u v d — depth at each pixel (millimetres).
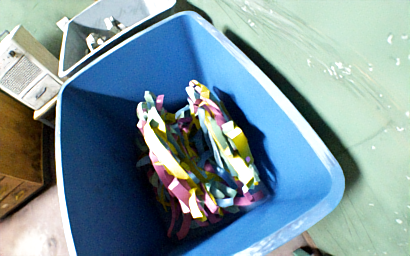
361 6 111
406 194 143
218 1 355
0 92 957
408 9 75
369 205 224
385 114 145
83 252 191
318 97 251
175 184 260
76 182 260
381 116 152
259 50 339
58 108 313
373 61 132
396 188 158
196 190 297
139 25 374
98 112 443
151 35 356
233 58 263
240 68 259
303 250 618
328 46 180
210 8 412
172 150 288
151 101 355
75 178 263
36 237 981
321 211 148
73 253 180
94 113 431
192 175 300
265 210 299
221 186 405
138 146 523
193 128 465
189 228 433
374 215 217
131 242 296
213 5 388
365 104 168
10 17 700
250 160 307
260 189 436
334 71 193
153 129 280
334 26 155
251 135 367
